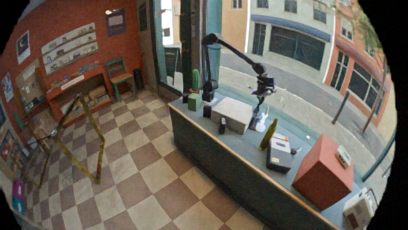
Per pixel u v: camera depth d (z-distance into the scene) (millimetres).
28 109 806
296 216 421
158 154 1321
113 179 1037
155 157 1288
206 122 885
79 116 1784
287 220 487
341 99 3029
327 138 397
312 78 4792
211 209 866
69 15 841
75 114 1742
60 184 799
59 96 1518
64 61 1306
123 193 935
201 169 1152
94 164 1139
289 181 491
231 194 908
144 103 2176
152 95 2413
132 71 2542
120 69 2322
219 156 825
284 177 516
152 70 2301
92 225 598
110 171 1102
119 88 2526
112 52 1995
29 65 608
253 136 768
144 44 2109
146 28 1779
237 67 4191
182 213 842
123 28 1844
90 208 728
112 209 787
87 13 1114
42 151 1072
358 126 1476
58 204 591
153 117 1843
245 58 708
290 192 444
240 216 791
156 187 1021
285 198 474
